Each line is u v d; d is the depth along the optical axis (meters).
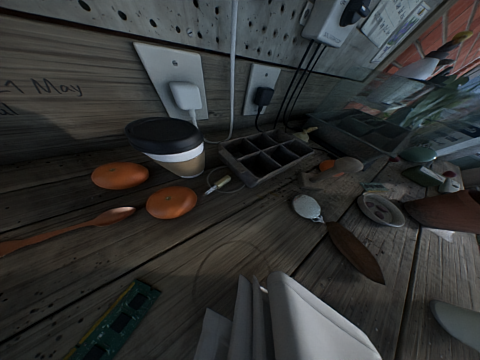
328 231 0.161
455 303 0.134
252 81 0.205
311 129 0.298
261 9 0.143
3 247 0.100
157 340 0.085
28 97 0.113
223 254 0.125
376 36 0.274
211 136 0.267
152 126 0.103
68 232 0.115
